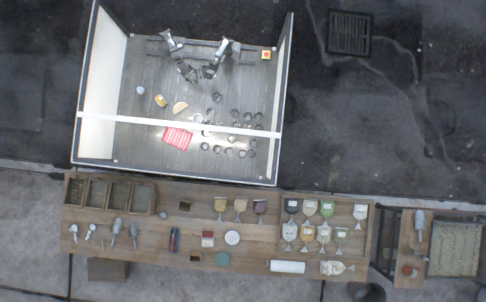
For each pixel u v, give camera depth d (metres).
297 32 4.836
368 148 4.793
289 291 4.742
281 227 3.901
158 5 4.847
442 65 4.824
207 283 4.745
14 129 4.801
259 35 4.835
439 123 4.802
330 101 4.810
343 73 4.820
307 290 4.742
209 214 3.914
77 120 3.077
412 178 4.781
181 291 4.742
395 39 4.834
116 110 4.072
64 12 4.847
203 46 4.110
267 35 4.835
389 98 4.811
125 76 4.101
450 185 4.778
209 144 4.079
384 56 4.827
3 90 4.817
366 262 3.898
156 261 3.899
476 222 4.013
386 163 4.787
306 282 4.745
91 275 4.499
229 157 4.075
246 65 4.104
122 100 4.094
